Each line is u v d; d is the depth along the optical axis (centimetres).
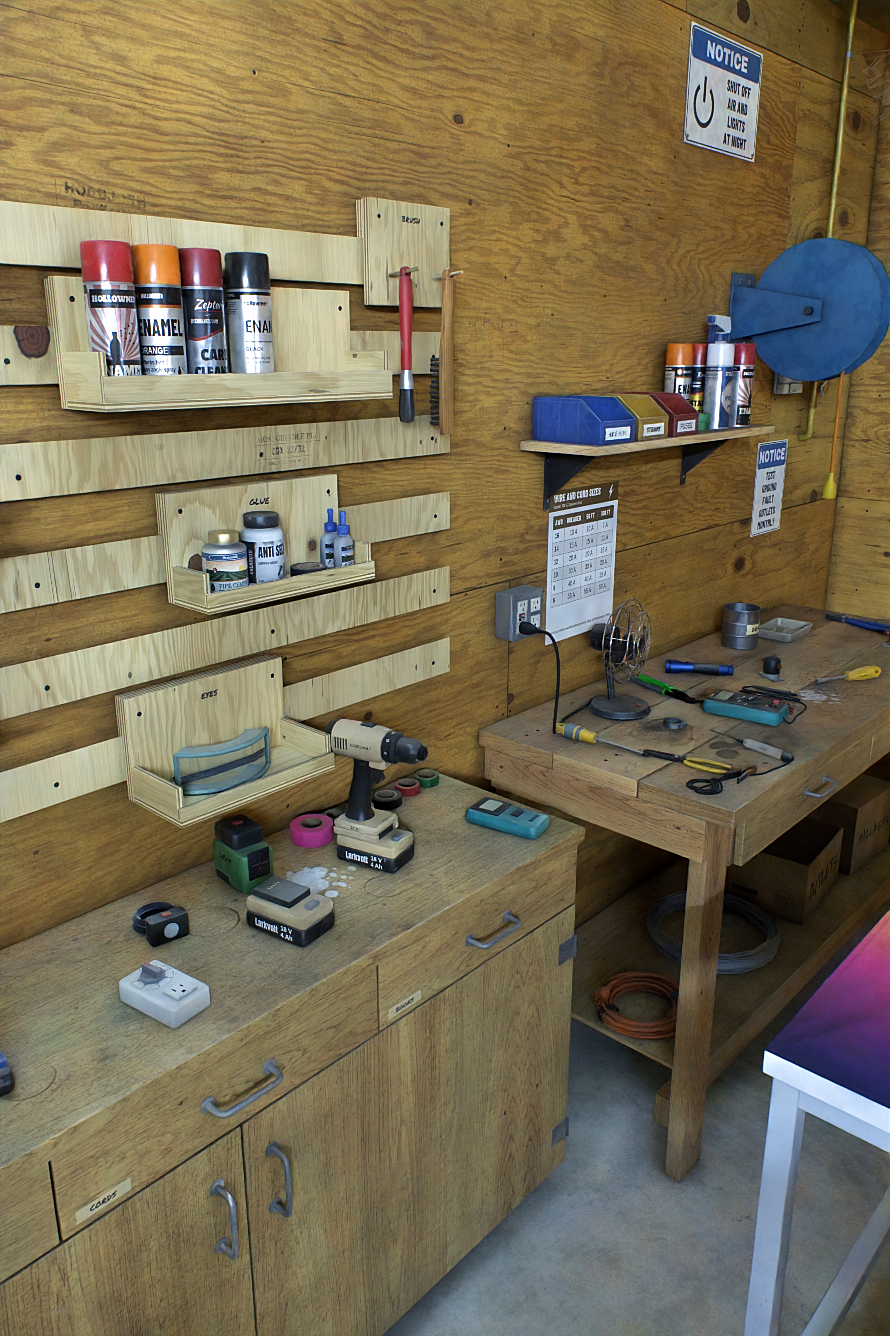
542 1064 195.4
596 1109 237.2
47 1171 115.8
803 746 214.8
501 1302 189.3
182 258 139.4
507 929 176.8
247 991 139.8
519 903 178.0
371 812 174.2
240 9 148.4
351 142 167.9
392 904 161.6
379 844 170.6
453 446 200.9
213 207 151.5
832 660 273.8
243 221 155.8
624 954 262.9
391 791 198.2
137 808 162.8
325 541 171.9
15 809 145.0
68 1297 121.6
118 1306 127.7
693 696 245.6
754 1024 241.6
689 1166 218.4
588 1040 260.7
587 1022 237.2
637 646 227.2
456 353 196.3
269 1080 139.9
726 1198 212.4
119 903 161.8
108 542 149.7
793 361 264.0
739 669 266.1
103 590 148.4
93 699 153.1
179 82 143.7
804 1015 129.2
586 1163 221.5
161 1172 128.6
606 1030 233.7
